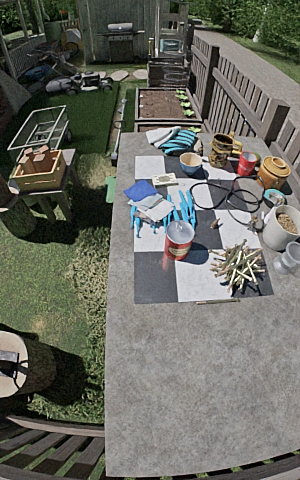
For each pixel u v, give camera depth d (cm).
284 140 105.8
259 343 59.5
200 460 43.1
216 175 95.9
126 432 47.4
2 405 112.1
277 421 47.1
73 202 222.1
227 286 69.0
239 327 62.3
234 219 82.5
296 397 50.2
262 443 44.3
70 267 184.1
